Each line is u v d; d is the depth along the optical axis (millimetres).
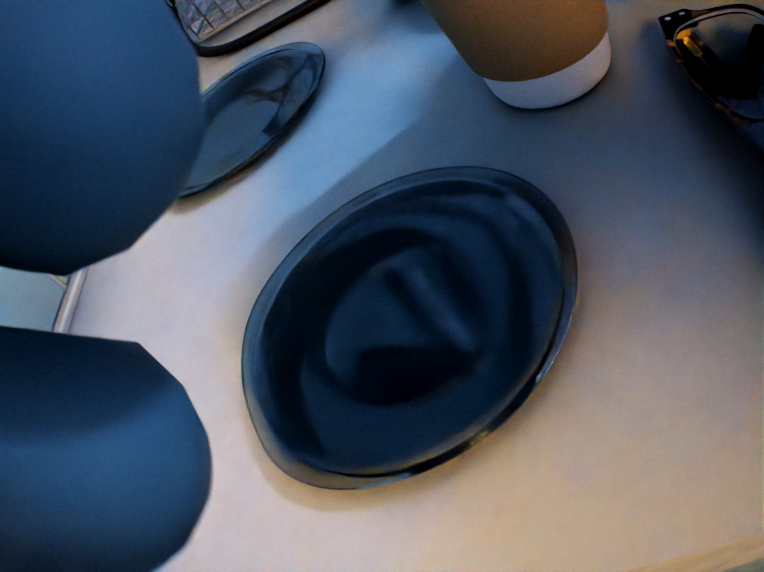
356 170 222
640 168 161
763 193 137
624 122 174
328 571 138
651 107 172
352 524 143
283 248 217
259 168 256
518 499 128
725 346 123
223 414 185
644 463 118
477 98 213
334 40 294
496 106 205
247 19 378
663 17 169
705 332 127
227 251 233
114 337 240
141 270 258
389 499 143
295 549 146
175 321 224
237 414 182
